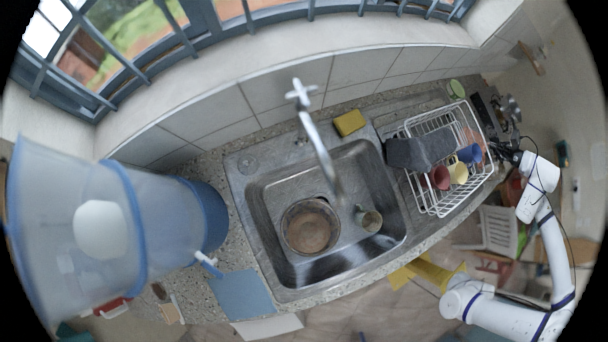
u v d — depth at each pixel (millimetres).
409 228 490
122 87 271
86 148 238
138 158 354
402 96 577
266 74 311
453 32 372
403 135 554
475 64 512
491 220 834
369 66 394
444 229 490
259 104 404
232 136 507
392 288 1239
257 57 309
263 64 306
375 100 572
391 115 563
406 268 1265
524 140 753
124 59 194
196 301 425
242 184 508
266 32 325
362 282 458
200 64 307
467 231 1333
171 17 185
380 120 558
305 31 326
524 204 289
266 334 826
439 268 858
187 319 403
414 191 519
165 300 413
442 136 445
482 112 548
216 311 423
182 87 296
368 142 554
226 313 422
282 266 546
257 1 1916
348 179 690
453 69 529
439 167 439
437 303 1176
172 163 487
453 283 622
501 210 723
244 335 815
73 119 185
